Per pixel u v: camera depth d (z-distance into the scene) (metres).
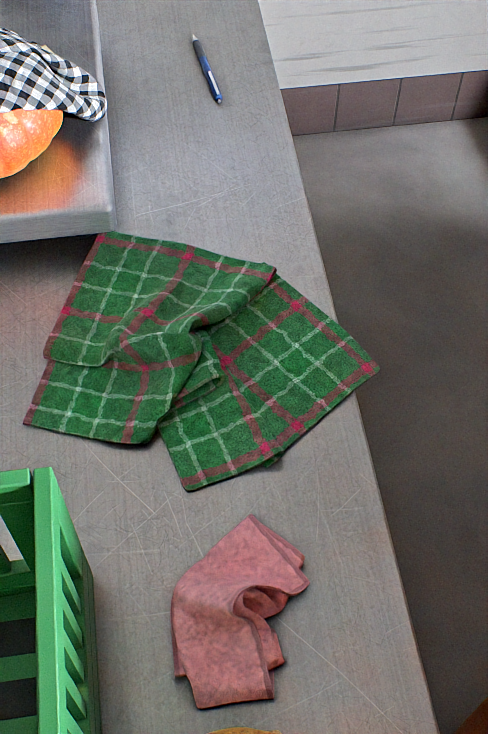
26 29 1.110
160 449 0.874
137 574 0.806
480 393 1.945
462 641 1.655
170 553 0.817
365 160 2.326
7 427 0.886
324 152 2.340
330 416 0.896
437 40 2.185
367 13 2.092
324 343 0.938
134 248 1.006
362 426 0.891
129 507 0.841
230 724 0.737
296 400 0.901
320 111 2.317
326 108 2.311
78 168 0.982
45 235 0.972
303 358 0.928
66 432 0.880
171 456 0.866
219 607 0.742
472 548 1.753
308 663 0.764
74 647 0.692
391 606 0.792
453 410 1.922
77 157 0.991
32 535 0.687
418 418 1.910
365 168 2.310
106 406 0.894
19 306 0.967
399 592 0.799
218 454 0.867
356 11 2.083
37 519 0.603
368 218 2.217
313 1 2.045
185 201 1.051
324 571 0.809
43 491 0.614
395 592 0.799
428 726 0.738
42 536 0.596
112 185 0.989
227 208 1.046
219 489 0.852
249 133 1.114
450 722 1.578
